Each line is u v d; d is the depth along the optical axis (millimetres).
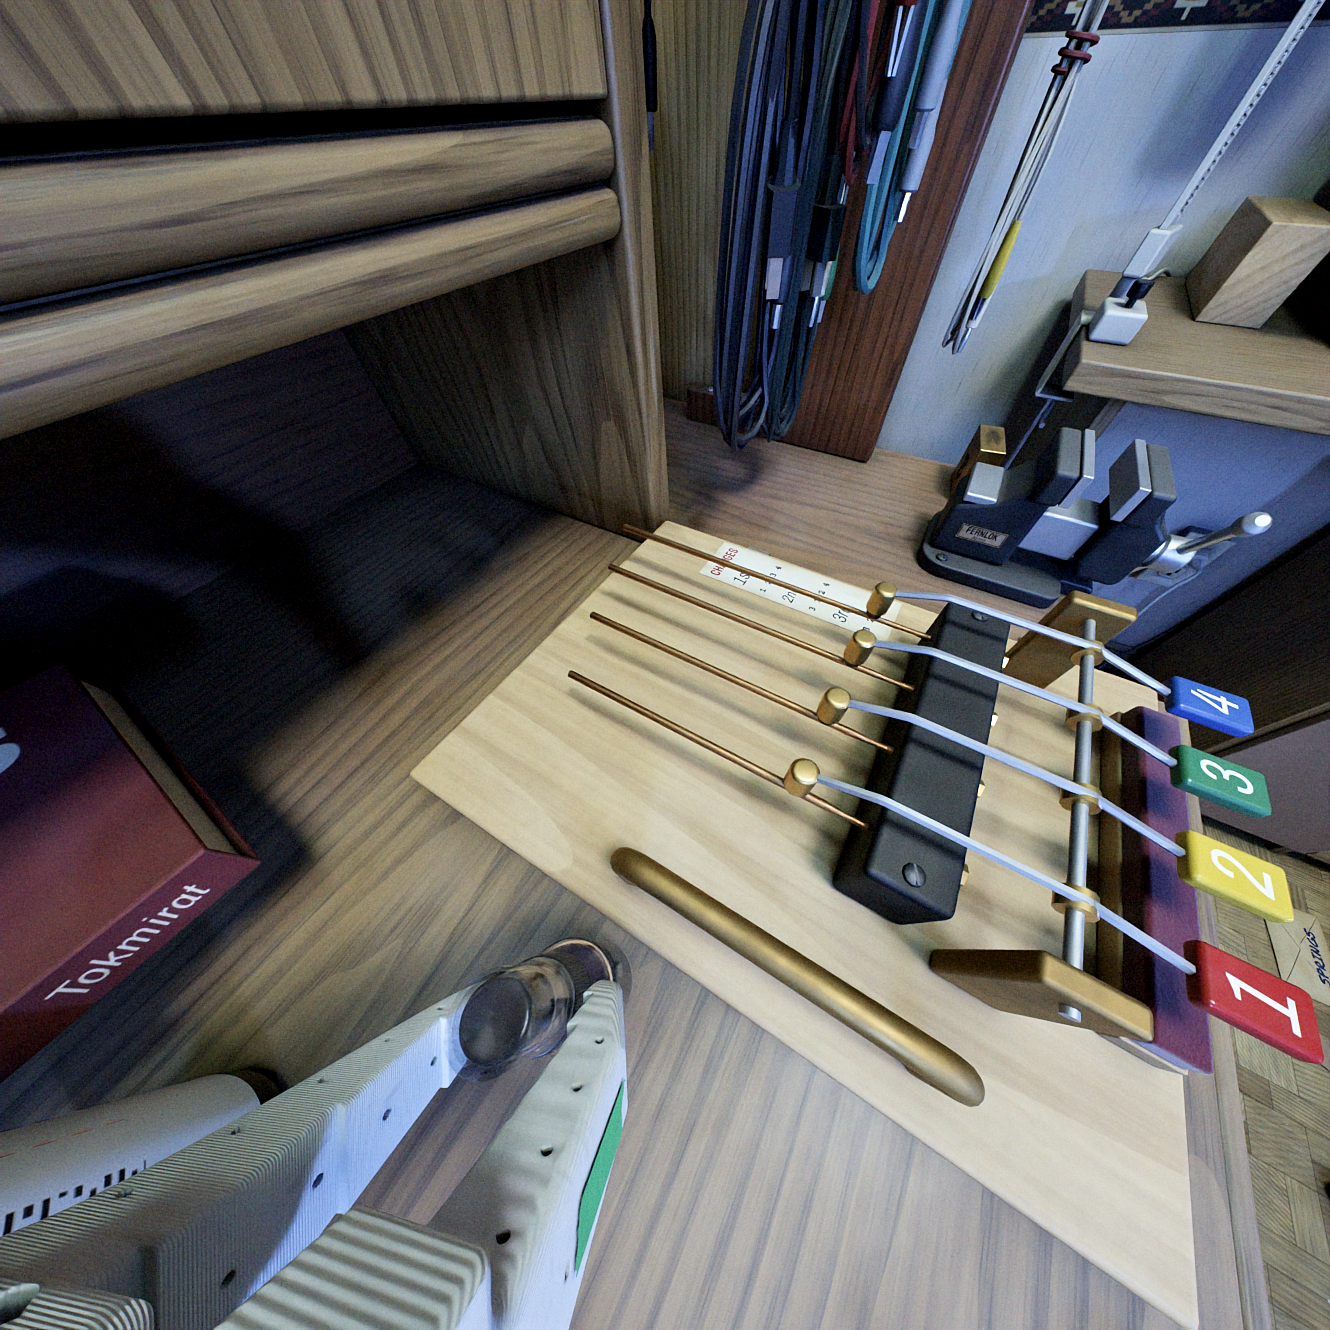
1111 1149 115
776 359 262
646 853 161
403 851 181
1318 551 690
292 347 272
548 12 114
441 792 176
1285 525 726
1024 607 289
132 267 76
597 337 203
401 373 292
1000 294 689
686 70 303
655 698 202
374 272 104
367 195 98
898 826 130
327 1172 62
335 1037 146
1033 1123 118
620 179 155
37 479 212
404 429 340
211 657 244
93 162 70
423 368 278
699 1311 113
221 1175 53
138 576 254
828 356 350
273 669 239
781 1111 134
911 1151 129
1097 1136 117
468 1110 135
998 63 219
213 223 81
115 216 72
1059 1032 130
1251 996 100
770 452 414
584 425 247
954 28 165
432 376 279
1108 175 564
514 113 153
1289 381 380
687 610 235
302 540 307
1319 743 613
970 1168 114
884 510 356
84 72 65
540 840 164
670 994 152
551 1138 57
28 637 228
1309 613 660
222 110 77
